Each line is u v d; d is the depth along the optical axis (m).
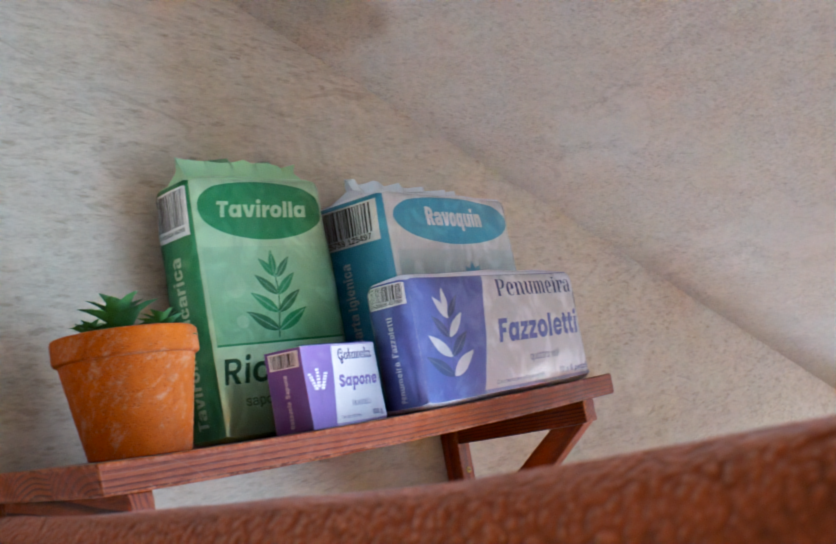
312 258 0.902
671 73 1.102
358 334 0.918
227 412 0.796
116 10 0.932
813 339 1.770
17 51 0.837
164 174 0.918
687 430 1.485
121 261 0.854
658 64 1.090
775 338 1.769
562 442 0.984
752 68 1.083
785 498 0.142
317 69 1.116
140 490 0.581
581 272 1.389
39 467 0.733
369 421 0.742
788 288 1.577
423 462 1.047
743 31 1.030
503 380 0.883
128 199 0.879
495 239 1.046
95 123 0.877
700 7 1.003
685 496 0.154
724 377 1.630
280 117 1.051
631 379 1.405
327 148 1.089
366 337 0.913
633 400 1.393
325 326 0.887
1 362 0.740
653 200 1.349
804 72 1.082
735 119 1.171
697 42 1.052
